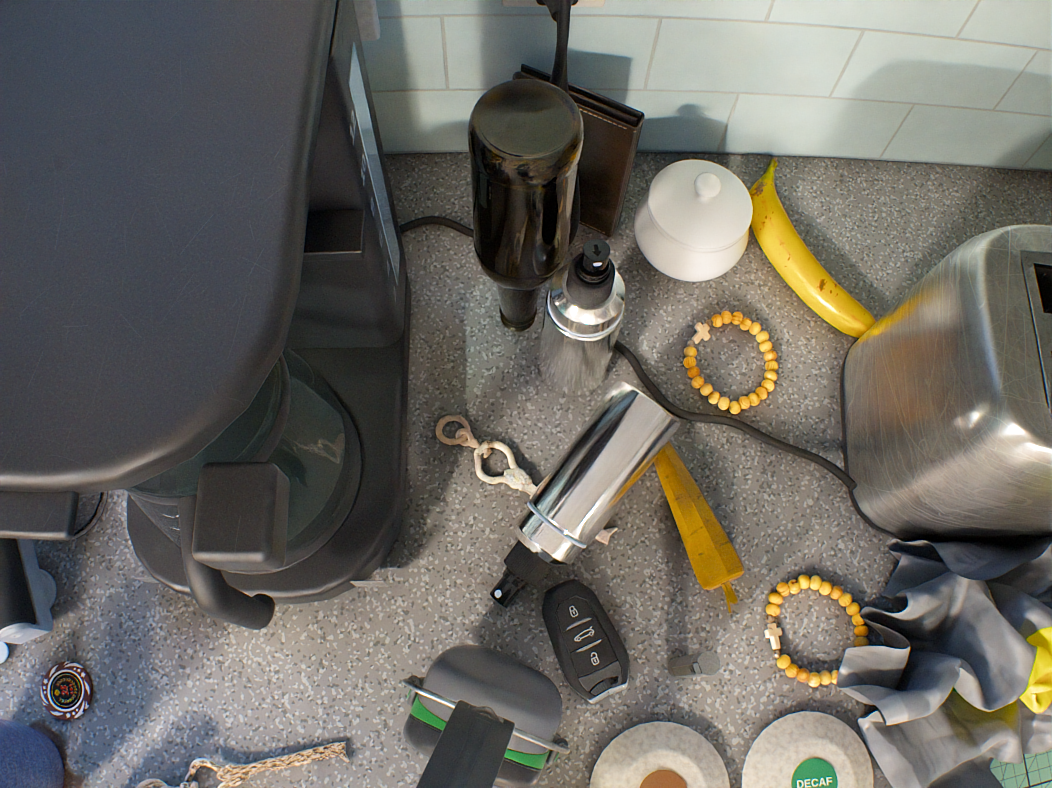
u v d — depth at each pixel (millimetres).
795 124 631
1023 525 466
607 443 497
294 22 286
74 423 226
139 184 258
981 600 471
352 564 495
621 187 571
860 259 633
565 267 486
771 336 605
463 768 326
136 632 515
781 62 563
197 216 253
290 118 268
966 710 481
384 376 543
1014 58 542
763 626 524
